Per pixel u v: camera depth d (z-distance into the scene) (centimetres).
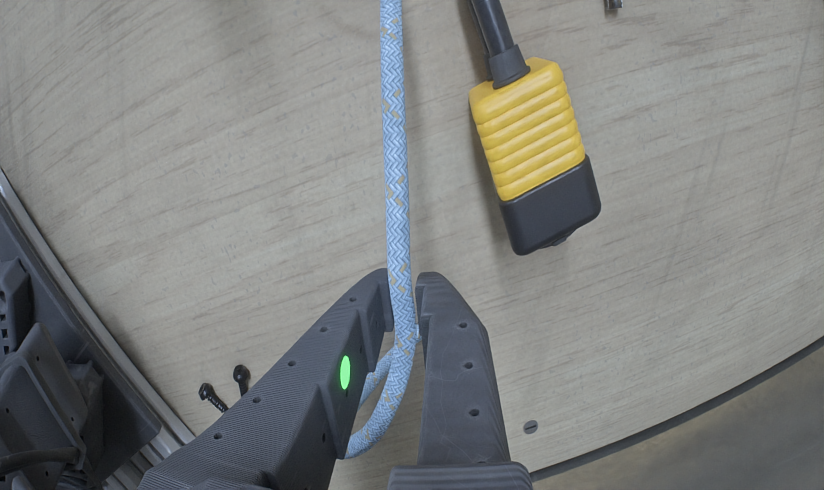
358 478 26.8
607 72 18.2
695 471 22.8
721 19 16.9
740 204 20.1
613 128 19.0
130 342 23.6
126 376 23.4
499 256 21.3
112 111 18.8
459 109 18.9
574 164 14.4
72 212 20.7
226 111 19.0
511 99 14.1
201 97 18.7
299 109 19.0
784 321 22.9
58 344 20.5
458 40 17.9
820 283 21.9
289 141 19.5
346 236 21.1
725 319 22.7
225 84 18.5
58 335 20.3
